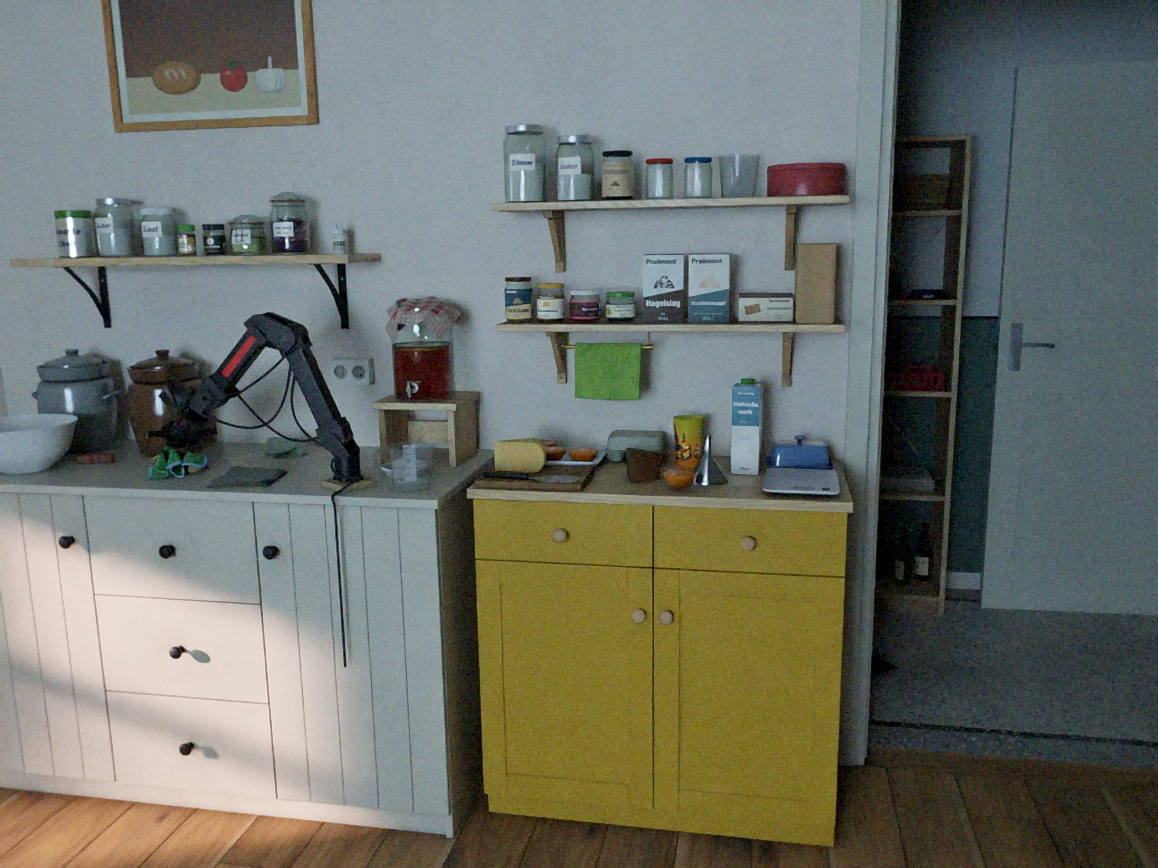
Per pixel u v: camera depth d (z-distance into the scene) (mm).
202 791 2532
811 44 2407
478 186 2635
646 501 2246
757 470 2411
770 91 2446
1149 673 3279
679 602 2293
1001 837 2404
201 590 2415
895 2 2353
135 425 2720
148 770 2552
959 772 2696
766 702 2306
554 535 2285
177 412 2349
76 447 2785
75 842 2445
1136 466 3669
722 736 2344
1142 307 3559
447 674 2362
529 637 2393
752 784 2353
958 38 3704
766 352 2571
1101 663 3361
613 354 2495
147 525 2410
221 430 2928
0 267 2968
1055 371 3650
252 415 2899
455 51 2578
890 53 2376
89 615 2494
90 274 2913
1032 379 3668
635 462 2350
